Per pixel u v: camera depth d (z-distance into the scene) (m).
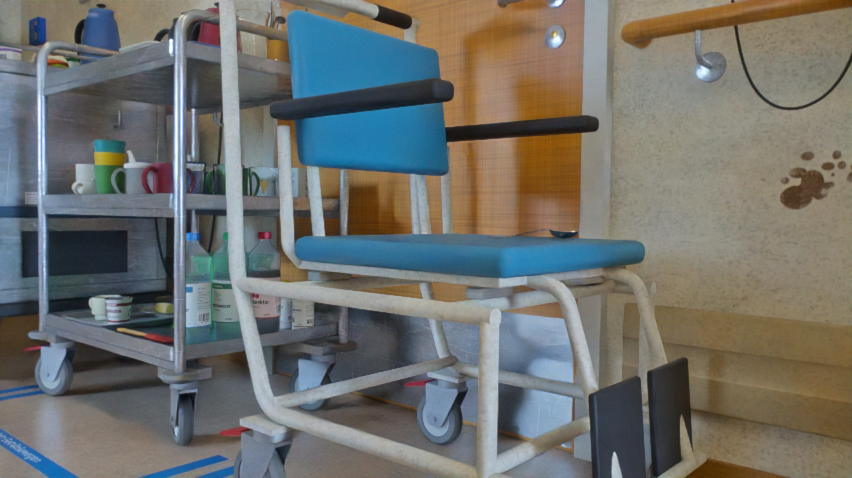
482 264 0.938
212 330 1.839
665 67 1.417
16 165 2.073
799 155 1.257
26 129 2.089
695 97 1.378
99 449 1.541
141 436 1.633
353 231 2.010
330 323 1.880
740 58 1.289
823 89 1.230
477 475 0.906
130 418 1.772
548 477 1.417
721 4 1.342
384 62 1.381
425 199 1.492
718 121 1.350
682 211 1.400
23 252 2.091
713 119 1.356
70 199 1.812
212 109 2.211
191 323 1.567
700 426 1.385
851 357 1.192
